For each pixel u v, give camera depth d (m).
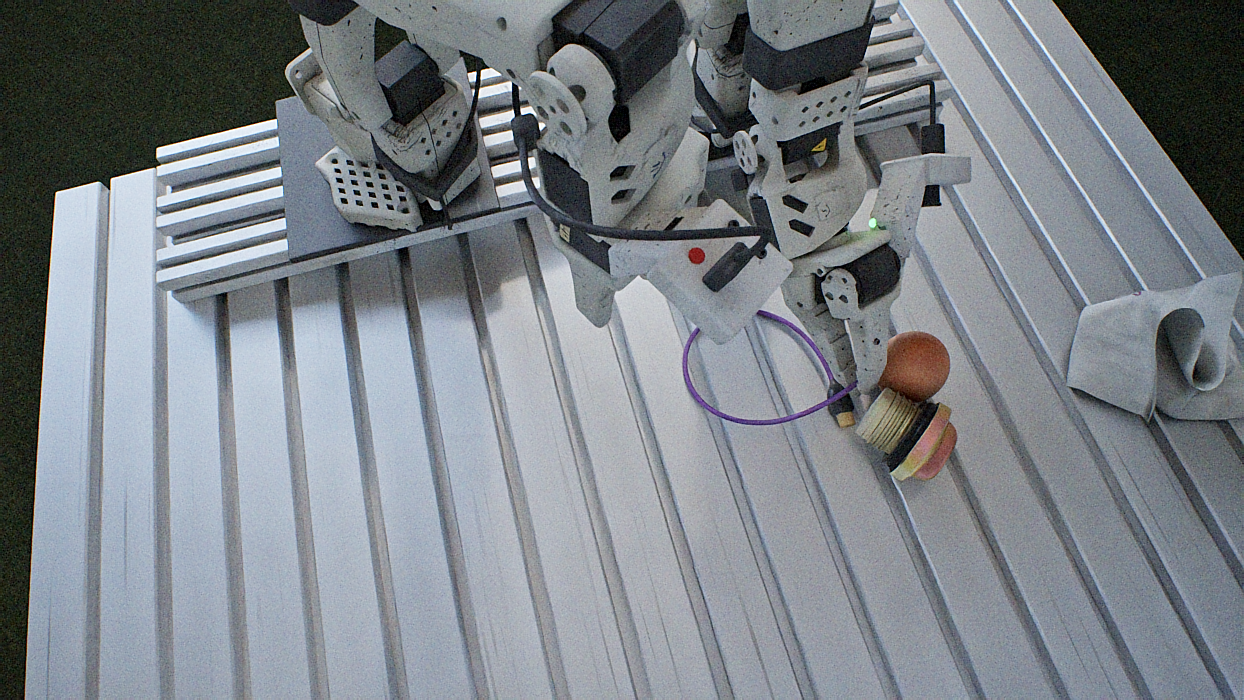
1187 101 1.595
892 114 0.546
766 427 0.462
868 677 0.401
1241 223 1.460
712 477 0.450
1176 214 0.516
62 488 0.463
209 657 0.418
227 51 1.769
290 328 0.518
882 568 0.424
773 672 0.404
